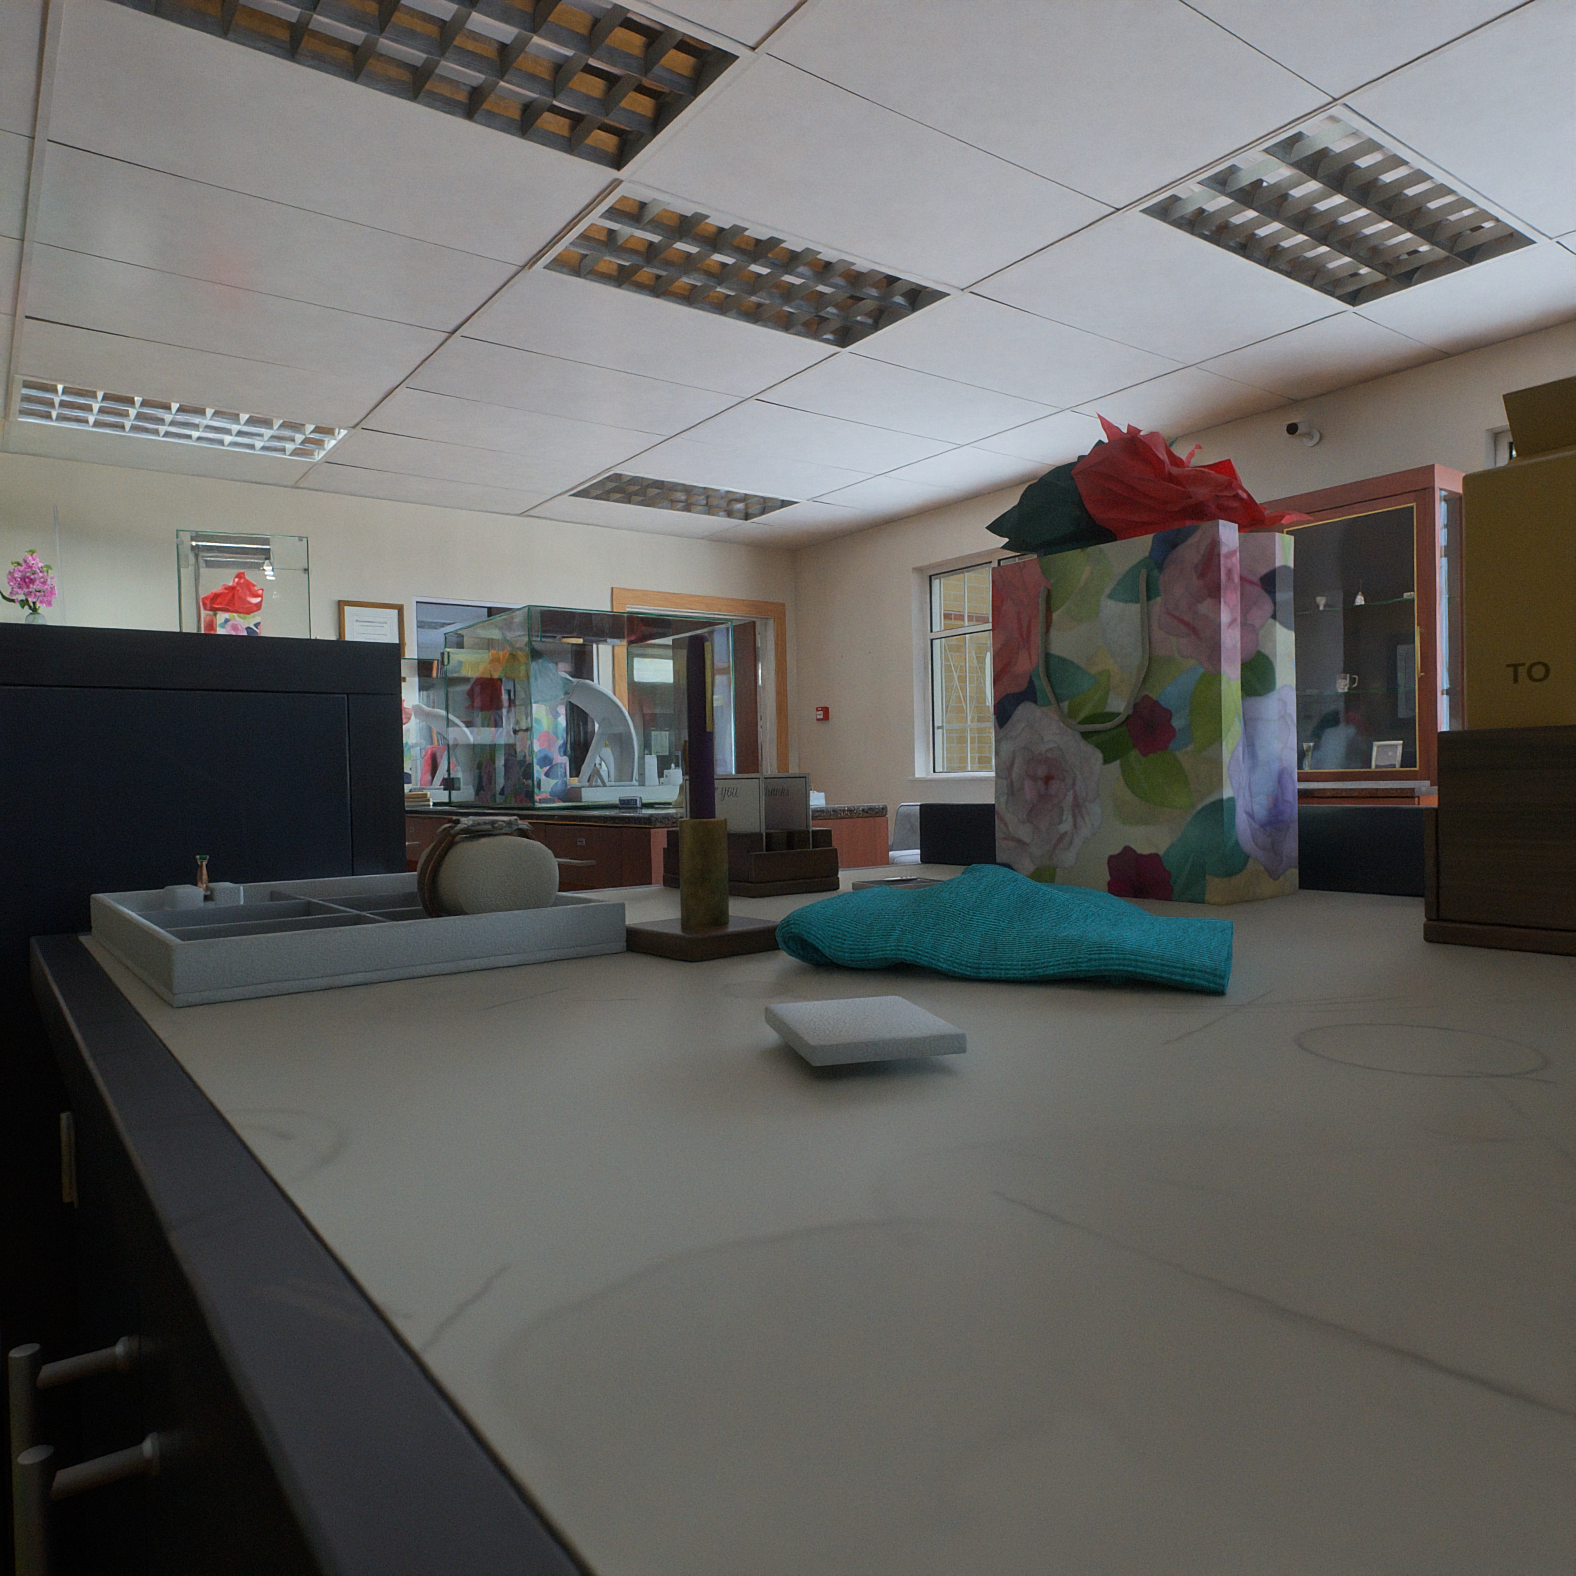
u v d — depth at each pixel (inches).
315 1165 9.46
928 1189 8.60
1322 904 25.85
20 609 198.24
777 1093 11.32
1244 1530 4.68
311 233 121.82
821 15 88.94
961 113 102.36
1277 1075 11.58
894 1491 4.98
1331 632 181.20
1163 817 27.16
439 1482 5.12
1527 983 16.10
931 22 89.90
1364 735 177.41
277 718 29.00
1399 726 173.05
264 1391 5.92
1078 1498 4.91
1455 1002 14.93
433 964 18.74
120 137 103.34
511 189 113.73
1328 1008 14.73
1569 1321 6.36
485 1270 7.34
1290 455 186.47
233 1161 9.61
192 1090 11.92
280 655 29.05
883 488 235.07
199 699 27.94
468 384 168.90
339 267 129.90
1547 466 18.85
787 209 118.92
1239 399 183.35
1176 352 162.19
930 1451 5.27
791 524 266.70
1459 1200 8.16
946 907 18.65
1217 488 25.99
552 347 155.19
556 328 148.71
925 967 18.55
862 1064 12.39
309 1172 9.29
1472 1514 4.75
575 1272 7.28
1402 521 171.81
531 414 183.14
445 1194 8.72
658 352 157.77
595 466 214.49
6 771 25.63
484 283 135.00
